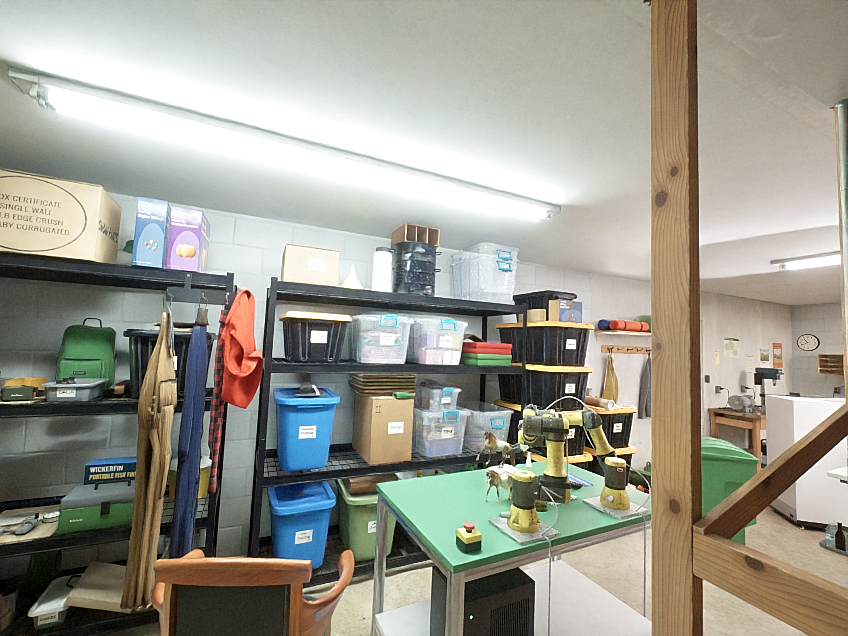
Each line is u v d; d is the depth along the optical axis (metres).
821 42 1.084
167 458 1.833
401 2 1.013
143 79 1.364
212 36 1.154
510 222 2.752
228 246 2.775
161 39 1.174
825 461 3.485
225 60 1.253
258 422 2.742
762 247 3.112
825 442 1.001
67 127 1.709
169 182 2.282
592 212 2.486
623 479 1.734
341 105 1.466
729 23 1.035
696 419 0.824
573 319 3.109
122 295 2.495
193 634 1.195
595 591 2.099
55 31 1.160
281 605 1.210
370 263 3.239
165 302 2.594
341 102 1.448
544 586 2.125
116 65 1.298
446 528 1.493
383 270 2.645
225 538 2.681
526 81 1.292
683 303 0.845
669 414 0.856
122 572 2.133
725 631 2.158
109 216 2.082
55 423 2.322
